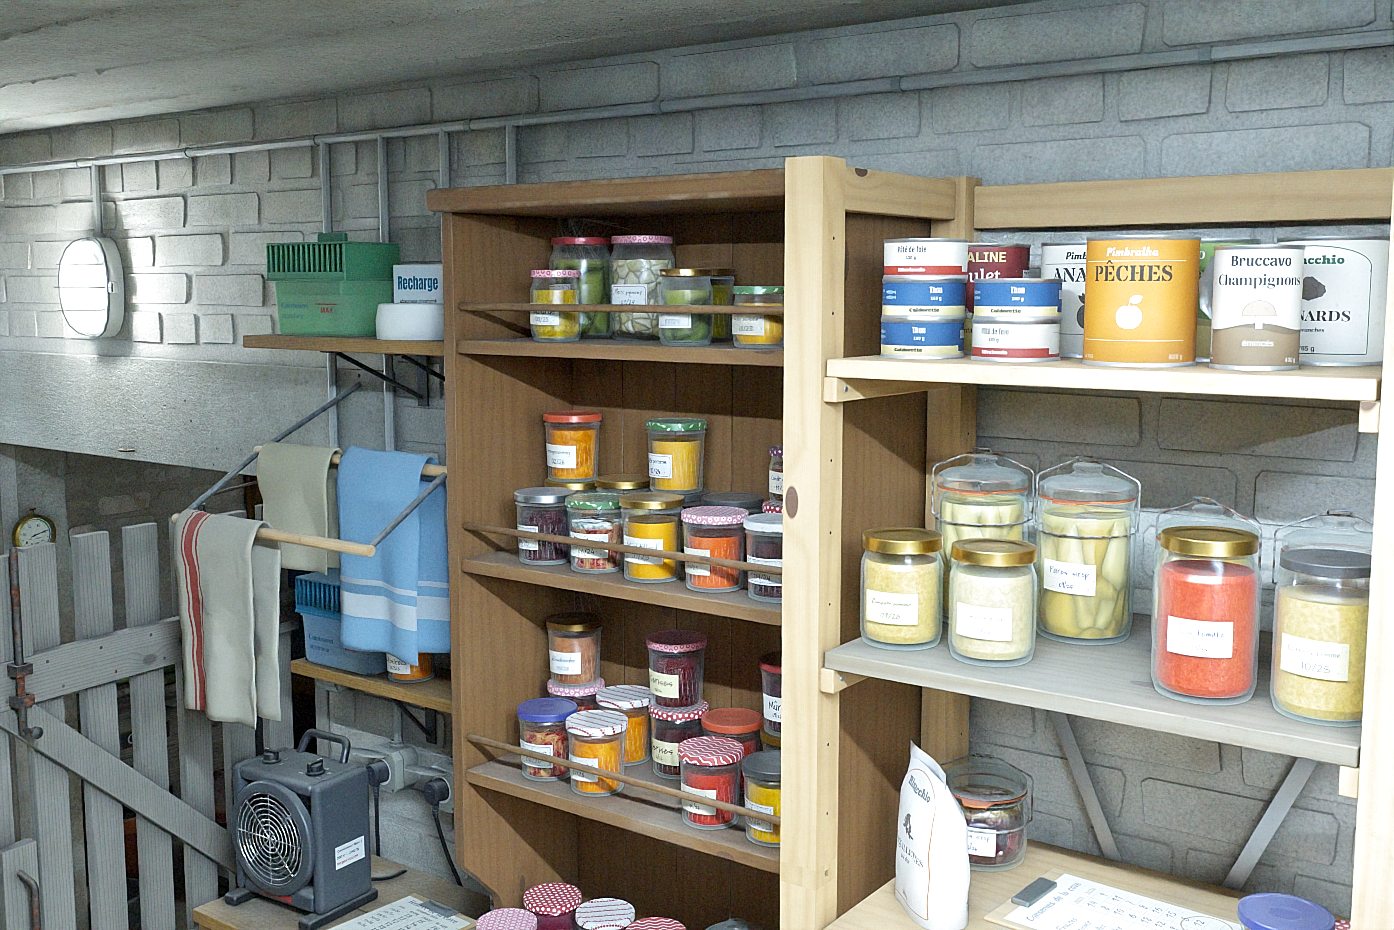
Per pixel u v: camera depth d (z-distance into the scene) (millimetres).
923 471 1688
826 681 1420
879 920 1475
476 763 1951
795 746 1446
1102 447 1616
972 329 1480
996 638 1351
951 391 1655
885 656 1400
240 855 2196
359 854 2184
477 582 1928
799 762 1445
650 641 1884
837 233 1393
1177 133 1532
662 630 2001
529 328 1977
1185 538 1231
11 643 2010
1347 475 1462
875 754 1638
